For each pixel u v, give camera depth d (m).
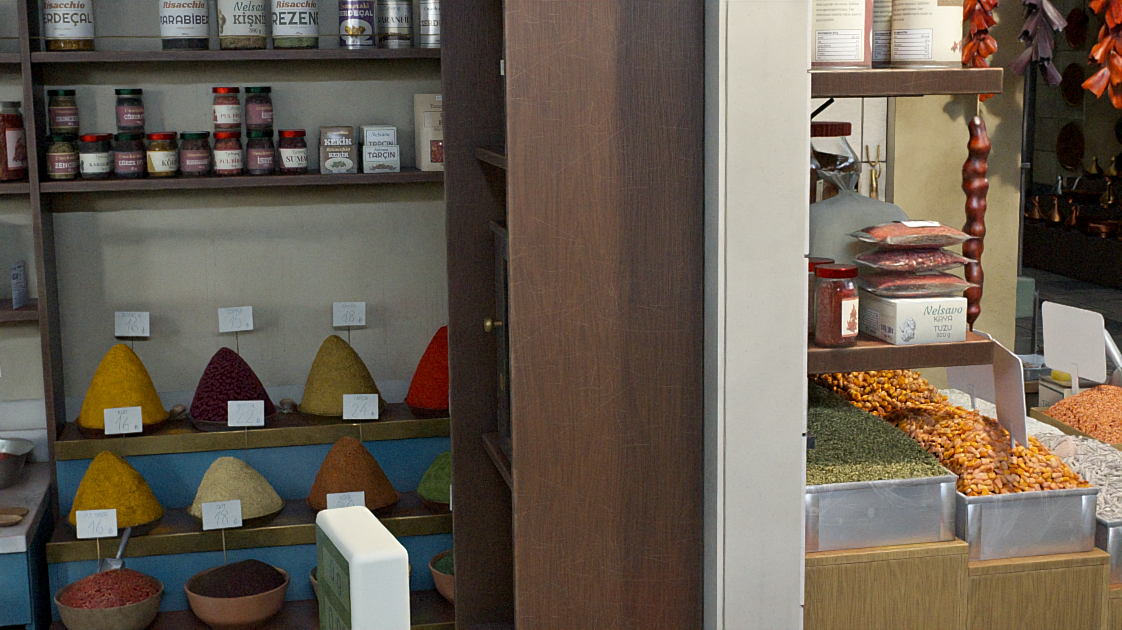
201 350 3.595
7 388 3.515
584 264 2.051
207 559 3.209
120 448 3.350
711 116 2.028
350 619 1.211
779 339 2.063
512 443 2.071
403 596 1.213
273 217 3.581
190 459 3.398
